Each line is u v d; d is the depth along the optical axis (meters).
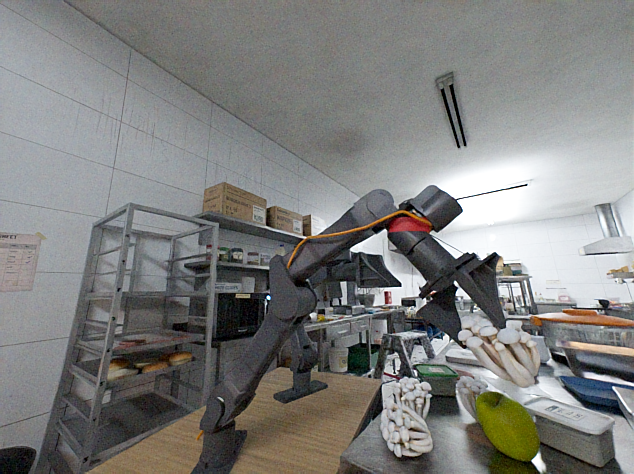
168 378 1.525
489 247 7.283
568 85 2.326
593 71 2.203
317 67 2.049
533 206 5.595
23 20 1.479
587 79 2.278
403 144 3.141
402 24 1.742
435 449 0.488
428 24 1.749
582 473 0.445
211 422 0.491
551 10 1.722
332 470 0.487
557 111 2.644
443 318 0.387
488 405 0.496
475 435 0.535
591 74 2.231
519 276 2.435
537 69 2.142
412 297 6.766
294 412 0.716
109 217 1.345
